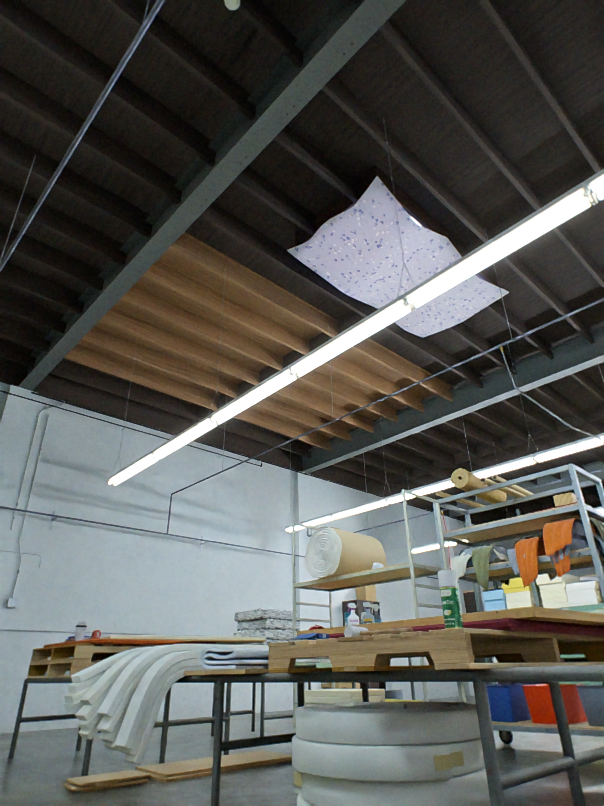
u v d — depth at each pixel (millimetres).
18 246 5865
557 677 1589
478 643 2334
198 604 8862
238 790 3011
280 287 6870
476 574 4620
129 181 5366
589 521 4368
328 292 6574
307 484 11550
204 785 3167
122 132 4881
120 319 7198
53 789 3148
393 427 10102
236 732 5989
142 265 5653
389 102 4674
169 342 7649
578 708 4102
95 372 8683
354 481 12828
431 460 12700
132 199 5569
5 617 6894
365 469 12812
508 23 4089
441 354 8198
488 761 1657
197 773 3450
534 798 2678
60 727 6882
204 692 8392
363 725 2096
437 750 2024
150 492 8985
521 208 5783
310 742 2194
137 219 5602
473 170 5329
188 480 9599
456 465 12277
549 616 1906
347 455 10746
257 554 10083
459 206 5551
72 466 8215
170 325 7569
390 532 13177
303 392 9356
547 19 4100
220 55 4290
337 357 8340
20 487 7584
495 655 2907
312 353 4175
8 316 7326
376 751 2019
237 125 4708
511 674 1686
